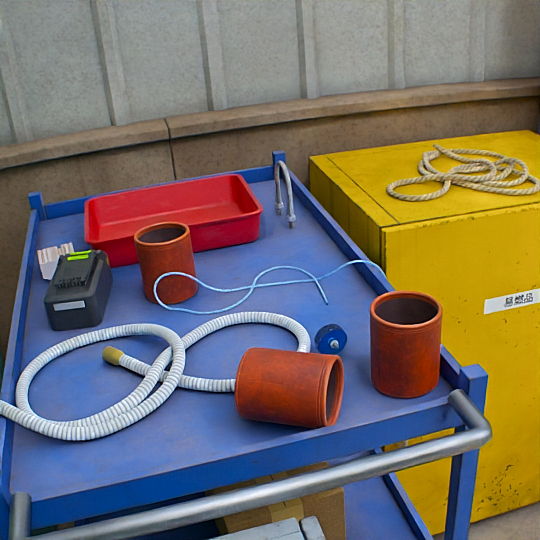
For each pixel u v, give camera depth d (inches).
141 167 58.11
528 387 58.93
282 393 28.48
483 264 50.23
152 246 38.07
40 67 53.51
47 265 43.20
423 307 32.15
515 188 52.11
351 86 63.08
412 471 59.87
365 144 63.56
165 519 23.72
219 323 37.37
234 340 36.69
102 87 56.11
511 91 64.28
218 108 59.79
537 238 50.54
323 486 25.14
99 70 55.26
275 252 45.64
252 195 48.43
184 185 51.73
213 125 57.40
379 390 32.18
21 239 57.90
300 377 28.41
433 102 62.49
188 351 35.99
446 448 26.28
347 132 62.37
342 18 59.31
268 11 57.04
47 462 28.98
